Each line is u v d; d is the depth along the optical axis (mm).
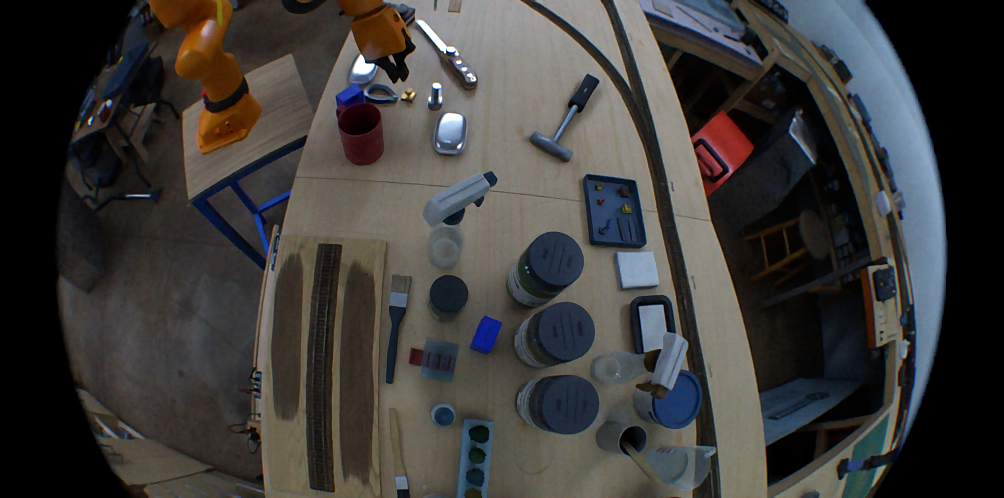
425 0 913
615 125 864
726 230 2187
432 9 901
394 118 753
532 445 595
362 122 691
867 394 1373
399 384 590
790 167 1584
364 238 659
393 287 631
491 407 606
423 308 640
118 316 1254
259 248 1606
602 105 879
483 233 705
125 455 613
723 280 782
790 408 1411
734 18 1652
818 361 2042
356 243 641
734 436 662
